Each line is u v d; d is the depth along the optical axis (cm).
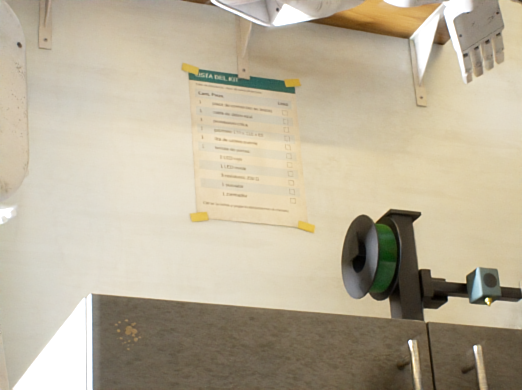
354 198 247.3
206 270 229.3
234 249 233.1
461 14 199.1
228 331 163.8
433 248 249.5
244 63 249.6
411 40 267.8
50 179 225.0
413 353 167.6
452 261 250.0
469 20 200.7
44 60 234.0
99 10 242.7
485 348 177.4
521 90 274.4
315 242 240.1
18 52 152.0
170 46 245.5
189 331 161.8
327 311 235.1
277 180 242.2
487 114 268.2
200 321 162.9
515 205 261.4
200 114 241.7
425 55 262.7
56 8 239.4
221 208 235.3
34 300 215.0
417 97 262.3
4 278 214.6
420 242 249.0
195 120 240.8
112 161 230.9
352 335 170.3
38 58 233.7
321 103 253.4
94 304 158.5
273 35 255.7
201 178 236.2
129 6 245.6
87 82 235.5
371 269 217.9
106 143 232.0
